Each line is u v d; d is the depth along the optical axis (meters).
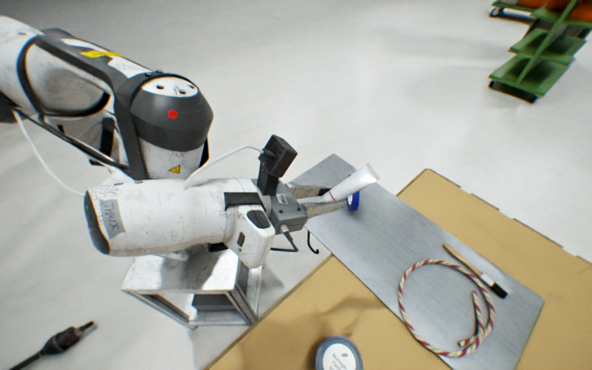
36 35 0.329
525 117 2.717
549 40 2.517
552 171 2.185
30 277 1.554
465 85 3.168
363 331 0.614
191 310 1.301
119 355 1.295
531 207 1.930
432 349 0.578
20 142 2.391
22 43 0.336
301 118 2.678
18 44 0.334
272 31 4.371
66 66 0.297
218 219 0.296
